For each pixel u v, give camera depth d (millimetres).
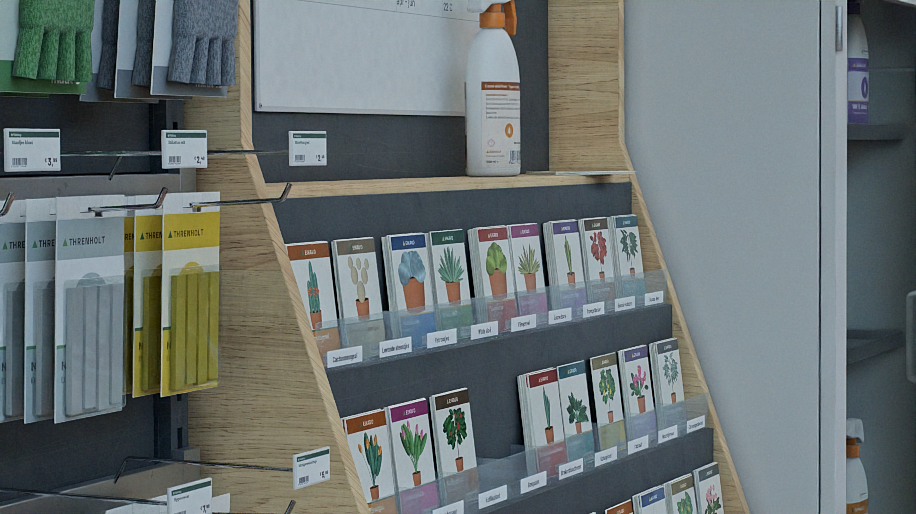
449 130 2646
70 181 1835
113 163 1951
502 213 2498
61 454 1886
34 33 1634
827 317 2799
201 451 2043
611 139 2886
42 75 1654
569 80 2910
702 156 2865
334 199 2132
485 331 2337
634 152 2909
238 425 2022
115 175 1896
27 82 1664
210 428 2037
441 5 2608
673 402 2807
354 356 2066
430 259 2312
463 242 2379
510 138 2593
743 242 2845
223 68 1858
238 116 2004
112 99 1865
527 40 2857
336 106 2374
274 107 2253
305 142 1784
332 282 2131
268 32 2238
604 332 2638
